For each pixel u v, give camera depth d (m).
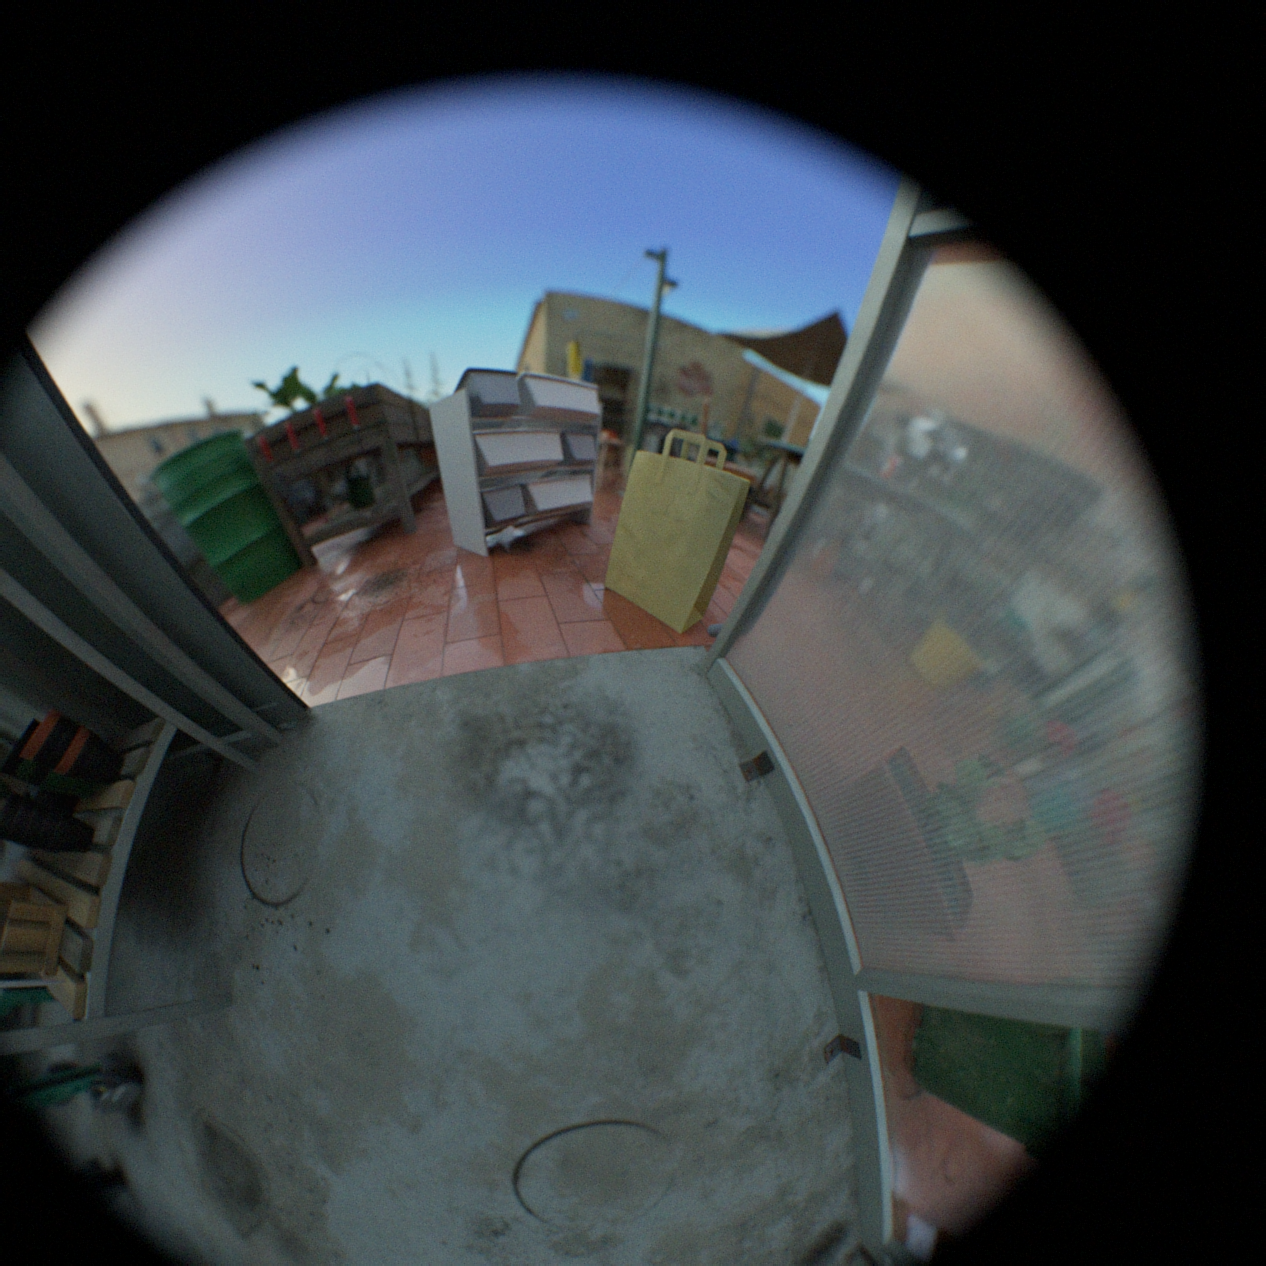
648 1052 0.204
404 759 0.450
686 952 0.285
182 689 0.284
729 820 0.392
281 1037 0.155
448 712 0.506
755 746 0.445
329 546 1.261
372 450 0.820
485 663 0.576
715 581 0.583
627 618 0.674
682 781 0.433
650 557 0.585
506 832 0.390
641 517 0.531
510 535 1.025
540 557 0.880
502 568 0.830
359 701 0.522
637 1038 0.219
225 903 0.255
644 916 0.320
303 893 0.304
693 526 0.451
